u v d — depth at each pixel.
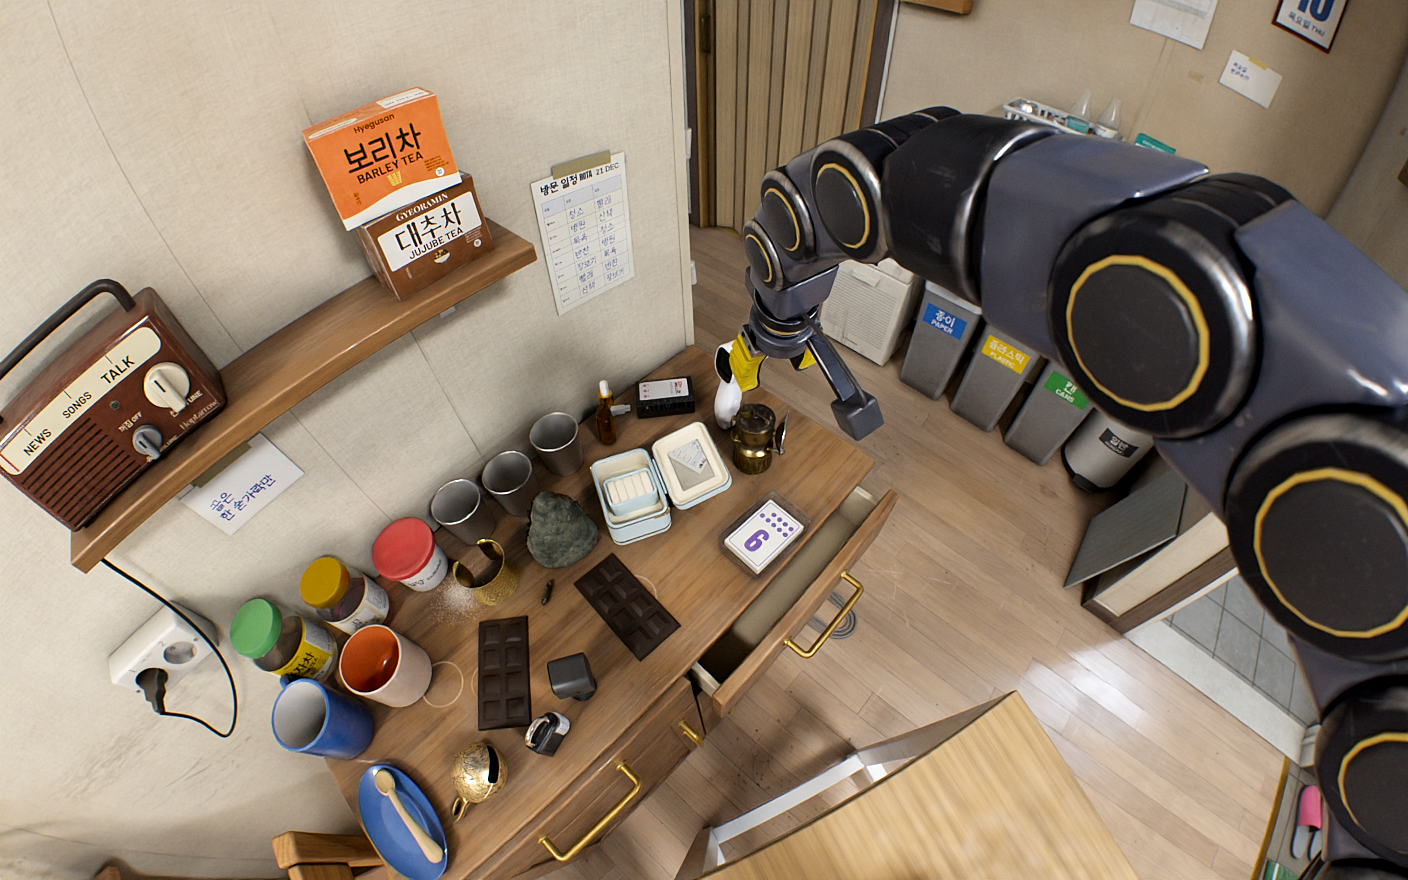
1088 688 1.187
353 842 0.424
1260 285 0.058
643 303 0.743
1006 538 1.504
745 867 0.405
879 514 0.679
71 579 0.271
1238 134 0.887
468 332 0.540
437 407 0.560
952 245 0.123
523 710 0.502
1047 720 1.144
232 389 0.324
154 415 0.258
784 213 0.206
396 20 0.303
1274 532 0.062
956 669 1.254
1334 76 0.602
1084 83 1.117
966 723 0.516
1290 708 1.028
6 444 0.162
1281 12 0.611
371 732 0.469
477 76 0.384
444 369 0.541
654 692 0.524
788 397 1.886
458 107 0.390
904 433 1.778
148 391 0.243
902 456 1.713
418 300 0.385
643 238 0.668
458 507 0.641
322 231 0.360
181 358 0.261
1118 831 0.929
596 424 0.766
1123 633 1.269
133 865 0.380
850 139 0.149
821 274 0.282
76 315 0.220
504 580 0.576
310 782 0.679
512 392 0.642
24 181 0.147
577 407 0.759
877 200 0.147
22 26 0.091
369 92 0.324
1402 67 0.434
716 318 2.181
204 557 0.395
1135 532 1.197
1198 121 0.951
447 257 0.398
